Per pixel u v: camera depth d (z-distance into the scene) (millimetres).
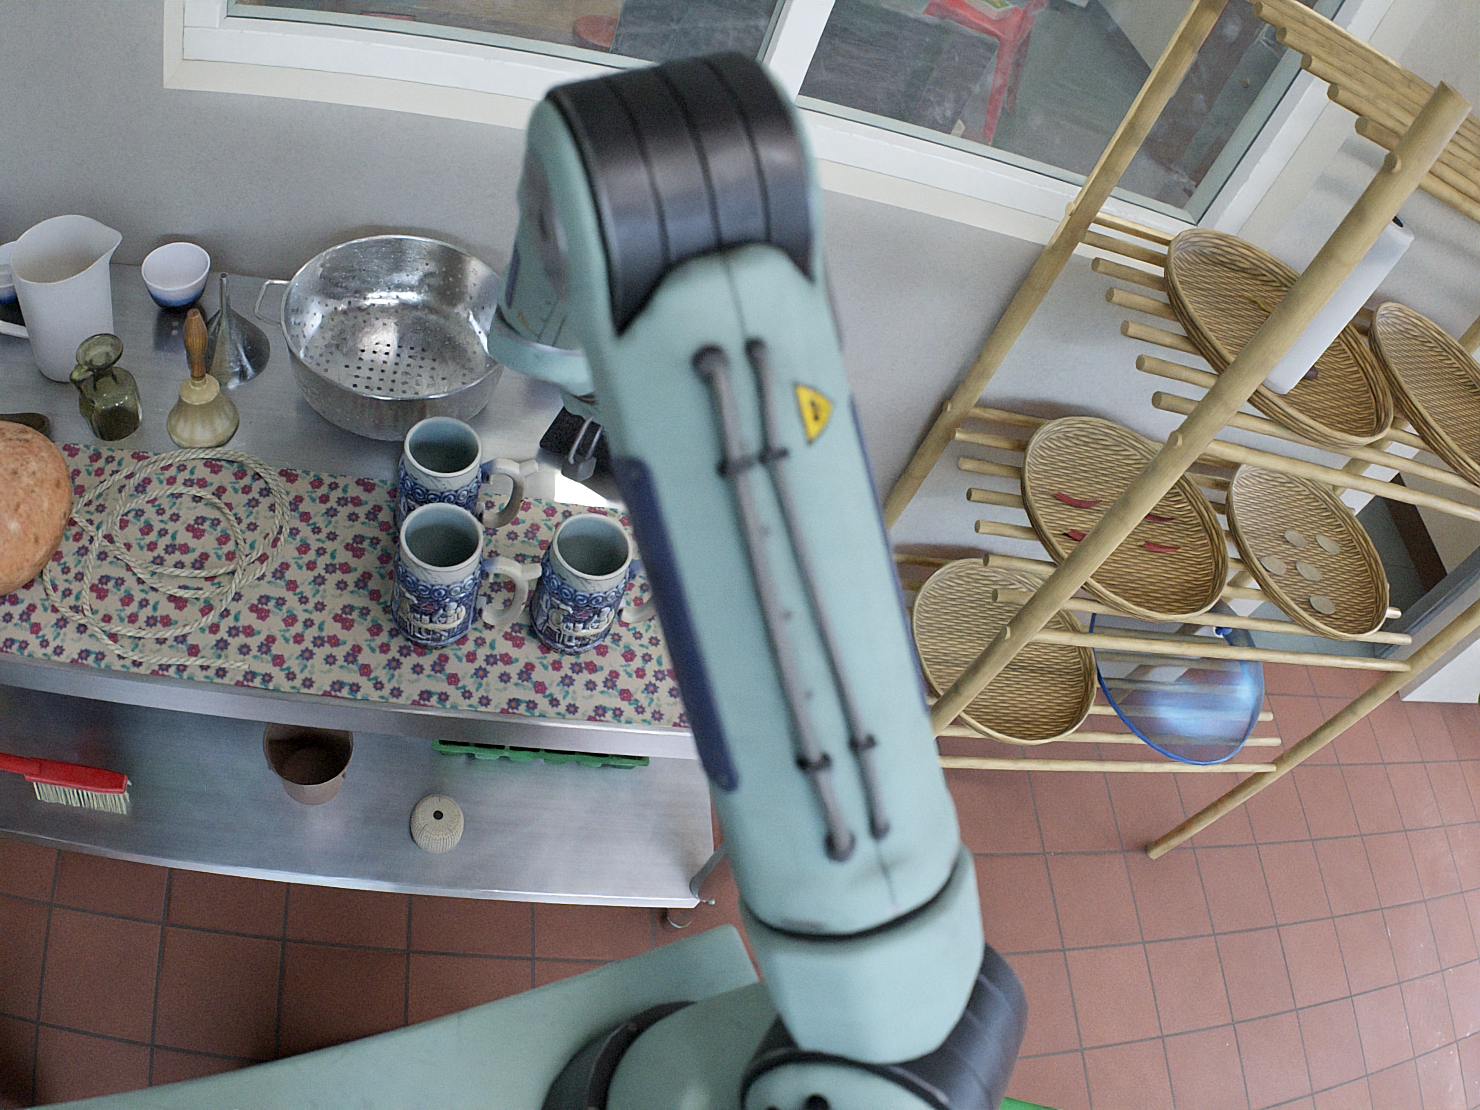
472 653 993
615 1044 565
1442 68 1038
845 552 376
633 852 1551
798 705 368
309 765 1467
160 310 1119
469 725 967
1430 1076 1903
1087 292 1356
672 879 1543
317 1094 531
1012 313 1325
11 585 801
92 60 932
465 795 1522
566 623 963
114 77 956
